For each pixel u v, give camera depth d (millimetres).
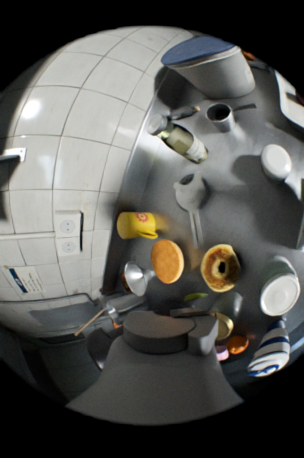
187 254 319
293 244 117
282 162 92
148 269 443
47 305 464
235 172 208
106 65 110
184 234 325
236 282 196
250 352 124
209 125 229
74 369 710
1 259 209
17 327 324
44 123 152
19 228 242
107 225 465
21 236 243
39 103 100
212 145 237
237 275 194
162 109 287
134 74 171
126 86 197
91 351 143
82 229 406
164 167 365
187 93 245
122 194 406
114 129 280
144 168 396
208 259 247
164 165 364
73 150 252
